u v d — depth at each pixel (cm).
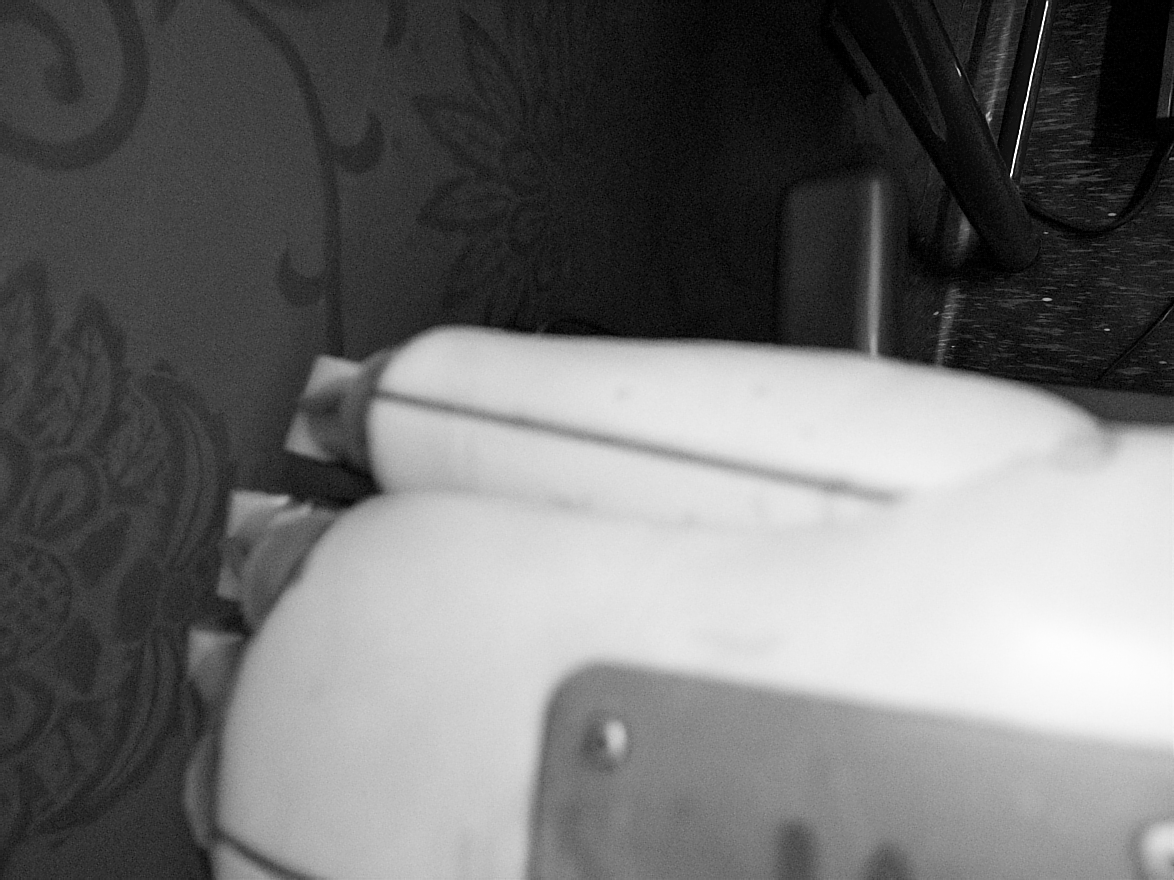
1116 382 66.7
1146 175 67.5
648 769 5.3
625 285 36.8
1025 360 70.7
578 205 33.4
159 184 20.6
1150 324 65.9
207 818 8.1
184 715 10.7
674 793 5.2
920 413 5.9
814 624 5.2
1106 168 69.2
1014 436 5.6
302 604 7.4
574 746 5.5
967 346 73.5
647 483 6.4
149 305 20.9
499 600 6.3
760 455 6.0
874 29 39.7
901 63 42.3
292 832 6.8
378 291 26.3
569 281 33.7
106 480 20.7
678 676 5.4
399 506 7.6
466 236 28.9
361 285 25.8
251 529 11.1
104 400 20.4
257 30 22.0
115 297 20.2
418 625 6.6
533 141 30.8
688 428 6.3
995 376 19.1
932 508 5.4
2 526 19.1
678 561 6.0
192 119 21.0
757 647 5.3
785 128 46.7
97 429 20.4
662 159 37.6
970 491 5.4
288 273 23.7
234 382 23.0
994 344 72.3
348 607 7.0
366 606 6.9
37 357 19.1
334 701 6.8
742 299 45.8
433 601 6.6
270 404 23.9
